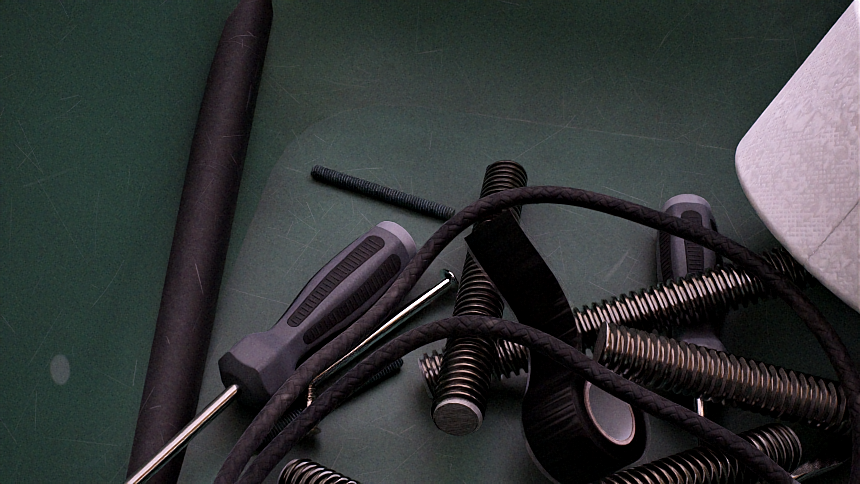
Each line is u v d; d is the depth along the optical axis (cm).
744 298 54.1
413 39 68.2
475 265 55.9
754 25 65.8
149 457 53.0
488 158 65.4
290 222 62.6
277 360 53.9
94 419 52.6
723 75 66.2
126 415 53.8
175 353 55.5
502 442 54.6
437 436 54.8
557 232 62.2
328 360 55.1
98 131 55.8
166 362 55.2
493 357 52.5
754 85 66.0
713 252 57.9
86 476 51.5
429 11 68.2
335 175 63.8
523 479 53.5
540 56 67.3
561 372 51.7
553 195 58.2
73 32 55.1
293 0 67.3
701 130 66.1
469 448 54.4
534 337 50.7
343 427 55.1
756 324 58.7
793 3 65.2
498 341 54.9
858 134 49.6
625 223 62.6
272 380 53.7
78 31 55.4
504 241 53.6
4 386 49.0
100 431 52.6
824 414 51.4
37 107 52.5
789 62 65.9
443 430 50.1
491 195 58.5
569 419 50.0
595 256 61.2
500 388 56.4
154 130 59.3
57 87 53.7
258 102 65.7
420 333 52.3
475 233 54.3
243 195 62.9
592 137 66.4
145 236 57.8
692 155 65.5
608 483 47.3
